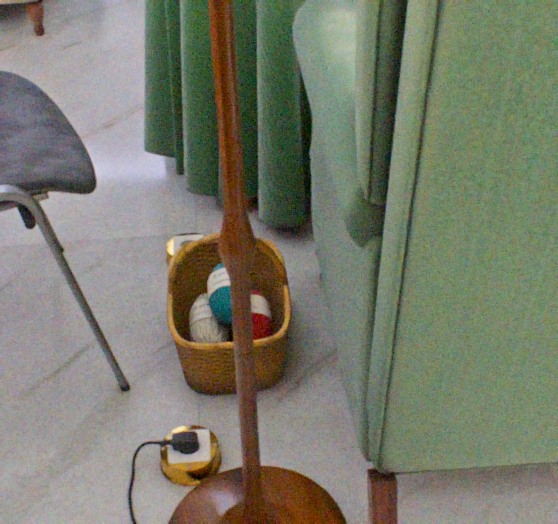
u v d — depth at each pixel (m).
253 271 1.894
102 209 2.234
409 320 1.105
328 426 1.631
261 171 1.993
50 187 1.447
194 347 1.600
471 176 0.927
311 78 1.428
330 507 1.464
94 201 2.265
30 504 1.518
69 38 3.102
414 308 1.085
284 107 1.875
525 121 0.877
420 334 1.119
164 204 2.241
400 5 0.893
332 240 1.510
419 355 1.149
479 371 1.171
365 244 1.168
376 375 1.234
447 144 0.900
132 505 1.504
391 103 0.979
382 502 1.375
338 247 1.421
